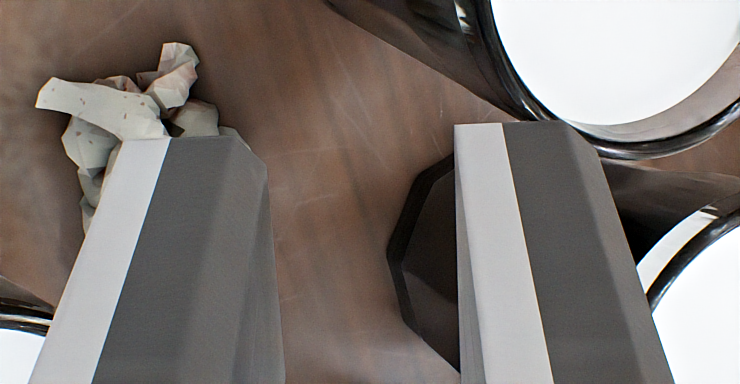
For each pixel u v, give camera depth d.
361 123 0.416
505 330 0.079
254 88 0.399
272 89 0.402
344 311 0.426
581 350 0.076
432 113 0.425
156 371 0.077
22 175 0.377
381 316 0.432
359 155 0.418
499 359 0.076
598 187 0.097
